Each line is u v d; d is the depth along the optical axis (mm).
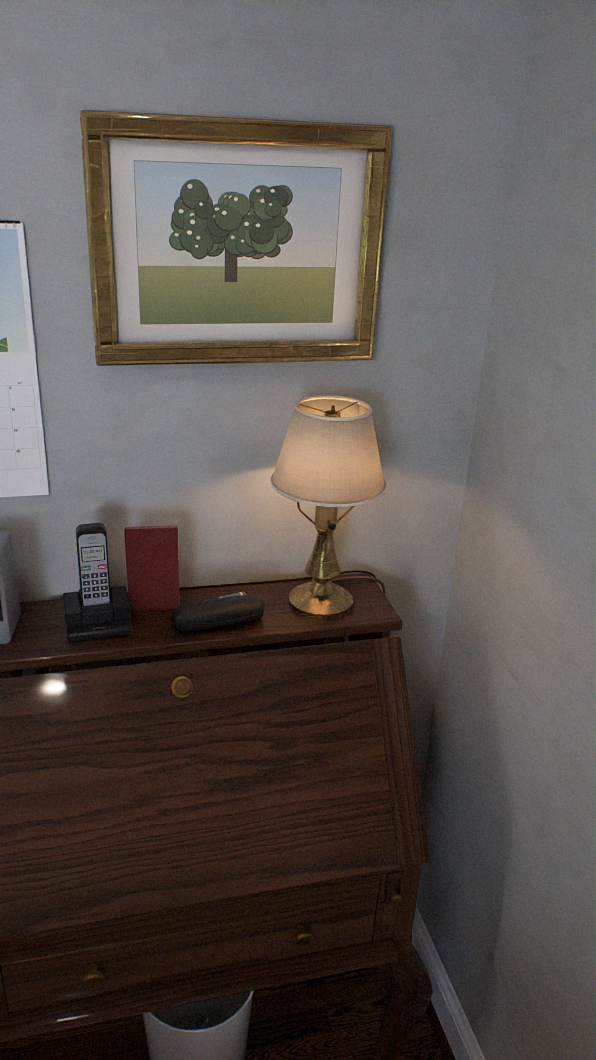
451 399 1485
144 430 1371
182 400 1364
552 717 1321
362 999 1913
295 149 1226
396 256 1347
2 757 1239
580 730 1245
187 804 1285
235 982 1354
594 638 1193
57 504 1389
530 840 1419
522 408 1345
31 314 1241
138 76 1148
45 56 1112
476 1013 1691
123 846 1254
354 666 1386
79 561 1316
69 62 1121
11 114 1131
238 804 1302
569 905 1310
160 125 1155
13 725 1251
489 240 1374
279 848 1304
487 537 1497
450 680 1703
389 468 1515
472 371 1471
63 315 1261
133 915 1268
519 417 1357
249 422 1410
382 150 1247
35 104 1133
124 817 1262
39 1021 1282
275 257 1287
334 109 1228
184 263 1258
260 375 1378
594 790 1219
